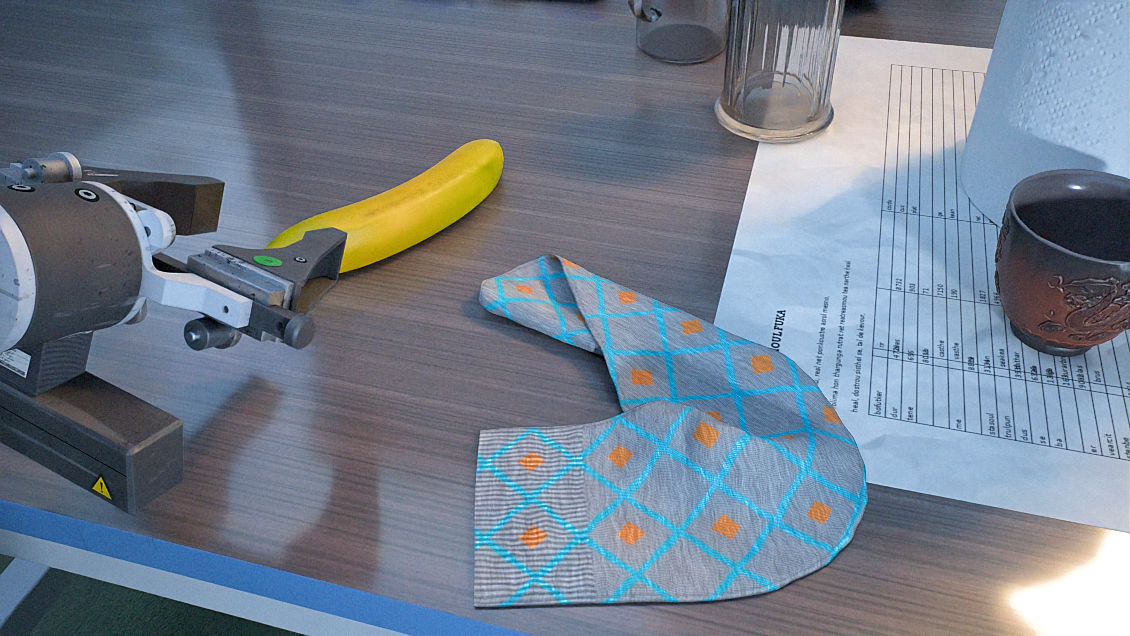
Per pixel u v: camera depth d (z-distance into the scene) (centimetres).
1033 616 37.0
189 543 40.3
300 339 36.0
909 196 58.1
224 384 47.3
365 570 39.1
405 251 55.1
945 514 40.6
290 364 48.3
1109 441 43.4
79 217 34.5
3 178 40.8
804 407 44.8
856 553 39.2
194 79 71.5
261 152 63.6
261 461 43.6
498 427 44.8
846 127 64.3
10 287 32.0
